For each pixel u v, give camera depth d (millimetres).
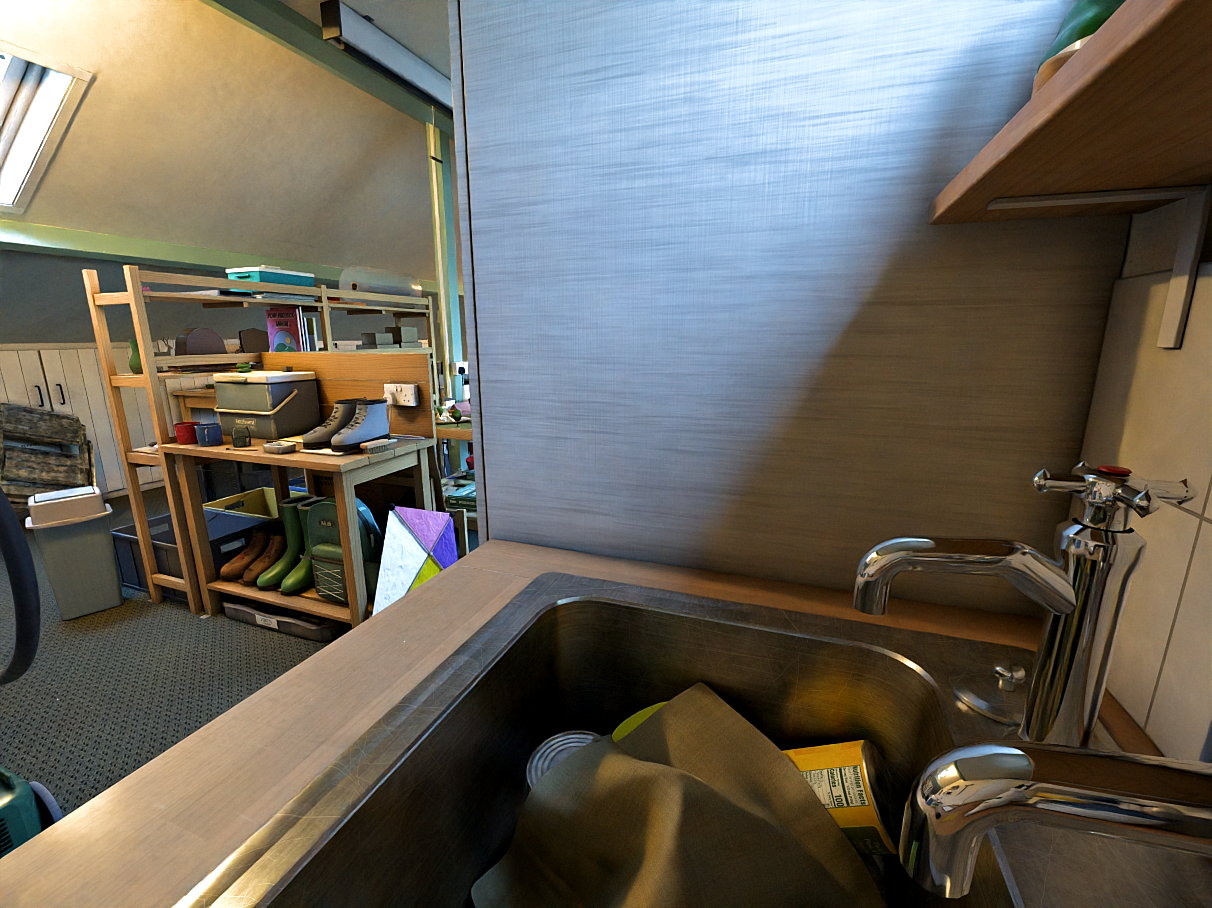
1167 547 332
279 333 2643
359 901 290
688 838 338
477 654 427
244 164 3017
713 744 438
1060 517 463
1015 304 443
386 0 1604
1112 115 217
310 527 2041
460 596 529
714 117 493
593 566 597
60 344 3487
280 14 1603
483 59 557
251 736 341
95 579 2198
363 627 472
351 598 1870
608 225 549
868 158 457
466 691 386
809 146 471
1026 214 397
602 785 374
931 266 458
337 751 329
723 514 571
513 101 556
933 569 308
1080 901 235
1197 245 320
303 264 4117
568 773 388
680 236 526
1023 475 467
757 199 495
